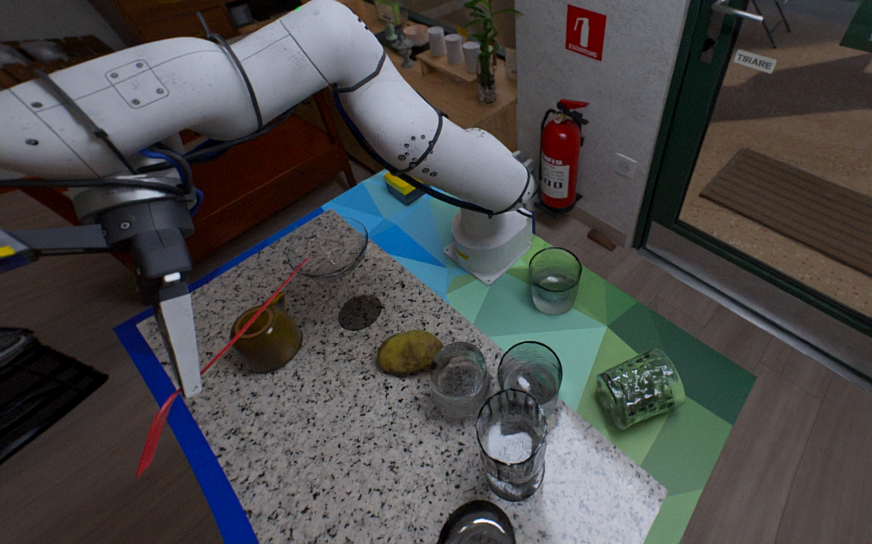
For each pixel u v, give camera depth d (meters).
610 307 0.787
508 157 0.653
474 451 0.626
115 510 1.306
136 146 0.399
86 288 1.813
